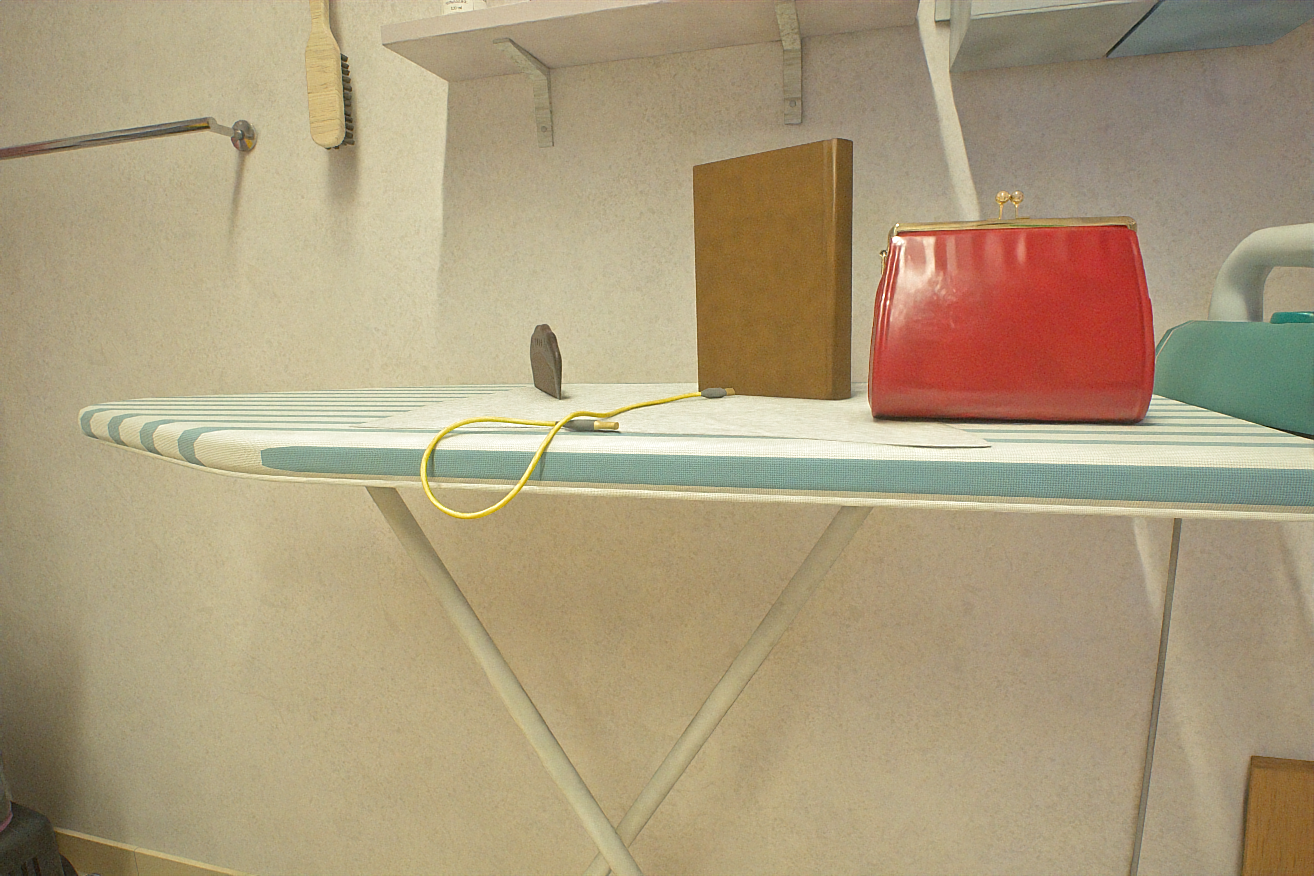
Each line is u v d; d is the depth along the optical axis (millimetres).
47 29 972
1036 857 819
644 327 827
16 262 1063
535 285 853
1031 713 791
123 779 1210
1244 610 717
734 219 612
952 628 797
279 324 957
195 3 904
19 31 986
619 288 827
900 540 795
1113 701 766
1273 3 537
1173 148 663
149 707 1159
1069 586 757
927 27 698
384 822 1069
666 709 909
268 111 904
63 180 1011
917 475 380
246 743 1115
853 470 389
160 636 1123
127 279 1012
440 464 455
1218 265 670
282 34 880
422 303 896
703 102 766
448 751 1013
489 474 448
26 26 981
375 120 868
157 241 986
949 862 848
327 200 905
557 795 977
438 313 893
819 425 459
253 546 1038
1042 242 428
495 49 734
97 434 680
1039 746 795
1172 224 674
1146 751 728
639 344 833
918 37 702
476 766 1004
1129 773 775
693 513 853
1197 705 744
